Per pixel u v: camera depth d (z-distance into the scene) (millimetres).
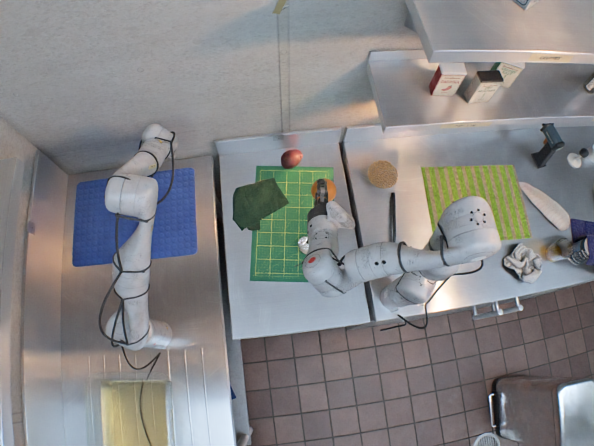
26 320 1084
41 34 819
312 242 878
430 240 798
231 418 1199
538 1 727
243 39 971
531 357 2107
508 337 2149
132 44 921
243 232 1406
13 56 859
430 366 2098
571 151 1546
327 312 1317
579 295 2229
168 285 1339
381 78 1081
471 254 631
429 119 1038
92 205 1430
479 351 2124
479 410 2012
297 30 965
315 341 2142
